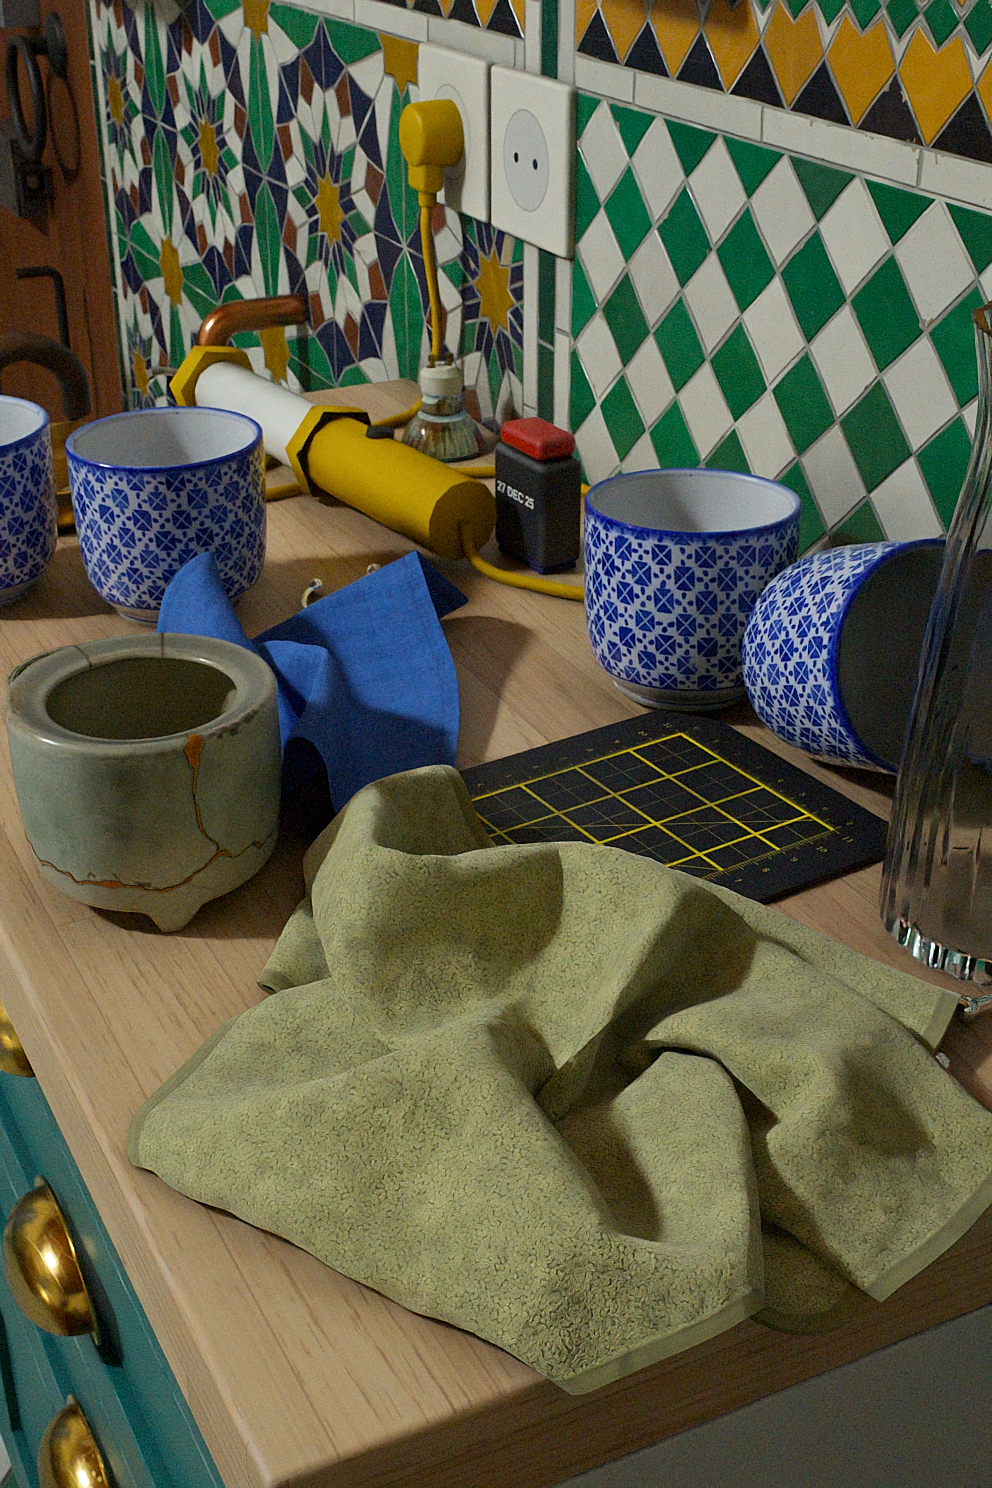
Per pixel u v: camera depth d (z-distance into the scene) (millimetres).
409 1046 504
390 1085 495
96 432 849
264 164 1325
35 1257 836
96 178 1717
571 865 587
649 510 795
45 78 1838
